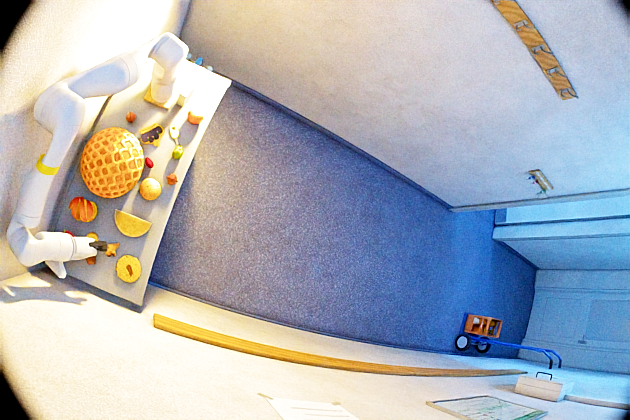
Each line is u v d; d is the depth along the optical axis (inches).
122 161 32.20
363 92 69.83
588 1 25.73
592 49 32.91
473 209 112.42
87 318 24.95
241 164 80.86
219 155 78.00
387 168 103.78
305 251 88.43
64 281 31.98
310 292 88.27
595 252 108.70
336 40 55.74
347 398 32.50
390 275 103.15
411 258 108.40
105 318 28.09
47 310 20.34
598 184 65.25
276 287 83.37
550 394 42.73
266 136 84.82
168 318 39.29
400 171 103.96
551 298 151.36
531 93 49.83
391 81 63.03
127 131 34.87
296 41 58.77
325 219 92.30
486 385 55.43
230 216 78.58
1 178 15.25
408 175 104.90
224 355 35.25
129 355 22.19
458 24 42.52
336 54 59.78
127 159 32.87
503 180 85.62
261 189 83.25
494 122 63.15
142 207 38.40
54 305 22.54
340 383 38.68
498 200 99.25
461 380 58.26
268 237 83.33
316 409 26.37
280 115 87.27
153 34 41.97
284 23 54.23
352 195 97.57
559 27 33.19
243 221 80.22
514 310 147.85
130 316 33.83
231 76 76.93
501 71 48.37
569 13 29.76
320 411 26.07
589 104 43.93
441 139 77.87
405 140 84.42
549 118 53.60
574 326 131.00
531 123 57.82
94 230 34.59
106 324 26.50
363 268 97.85
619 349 99.44
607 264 116.27
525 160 71.60
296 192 88.29
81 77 18.94
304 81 71.95
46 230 30.05
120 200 36.81
